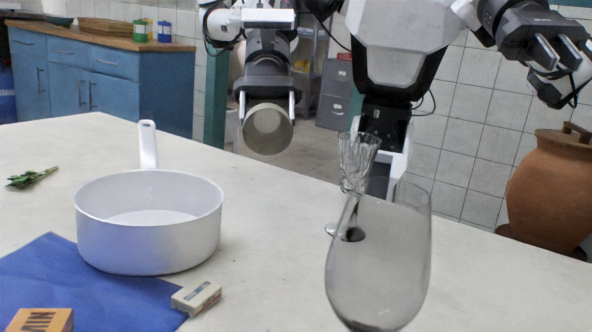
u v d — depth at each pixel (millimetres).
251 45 812
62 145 998
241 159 1049
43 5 3175
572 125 1474
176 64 2451
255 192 868
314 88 5138
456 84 1869
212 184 687
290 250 670
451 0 992
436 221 836
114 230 532
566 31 609
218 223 626
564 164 1408
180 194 725
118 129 1167
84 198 625
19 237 618
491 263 704
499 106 1804
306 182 953
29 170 796
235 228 717
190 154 1041
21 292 507
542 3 661
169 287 547
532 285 654
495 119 1823
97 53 2376
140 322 483
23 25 2642
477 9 727
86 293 519
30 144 980
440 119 1936
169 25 2478
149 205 725
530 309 594
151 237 539
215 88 2548
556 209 1406
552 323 570
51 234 632
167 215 720
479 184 1915
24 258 570
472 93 1845
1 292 503
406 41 1040
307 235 722
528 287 647
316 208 829
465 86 1853
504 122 1809
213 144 2666
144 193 716
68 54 2436
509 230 1672
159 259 553
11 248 590
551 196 1412
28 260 567
